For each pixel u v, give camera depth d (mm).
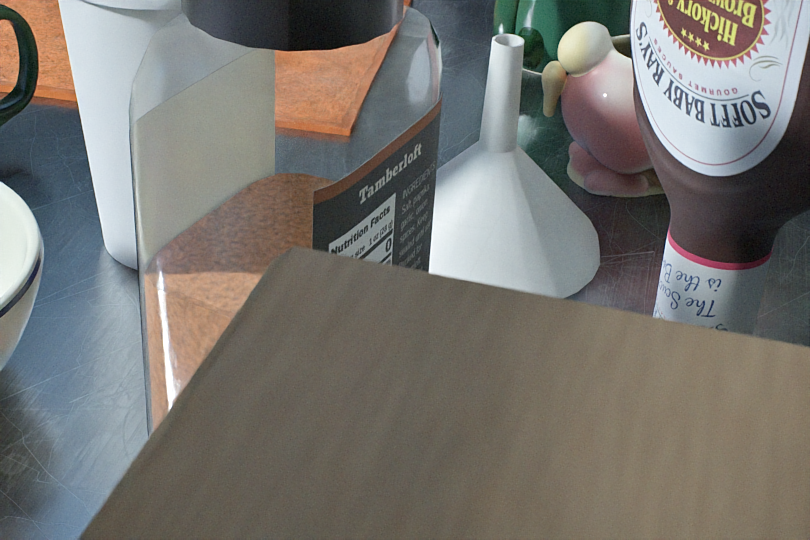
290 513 141
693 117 490
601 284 613
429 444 152
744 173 480
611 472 149
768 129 462
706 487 148
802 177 468
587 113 658
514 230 595
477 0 894
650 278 619
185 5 386
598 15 776
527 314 174
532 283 593
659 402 160
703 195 500
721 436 156
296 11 364
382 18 380
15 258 531
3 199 539
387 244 421
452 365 164
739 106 468
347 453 150
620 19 787
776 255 642
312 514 142
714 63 471
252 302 175
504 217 596
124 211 585
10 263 536
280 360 164
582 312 175
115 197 584
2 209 540
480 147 605
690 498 146
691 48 479
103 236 616
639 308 598
